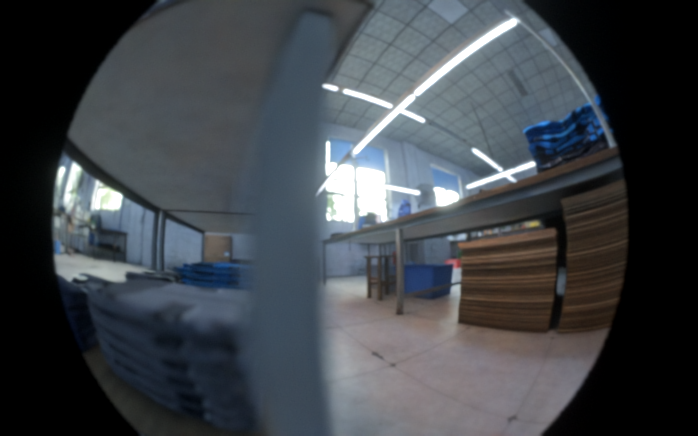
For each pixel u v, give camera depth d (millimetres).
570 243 349
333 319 1282
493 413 173
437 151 6280
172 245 3119
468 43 604
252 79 245
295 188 90
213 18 90
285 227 86
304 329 81
